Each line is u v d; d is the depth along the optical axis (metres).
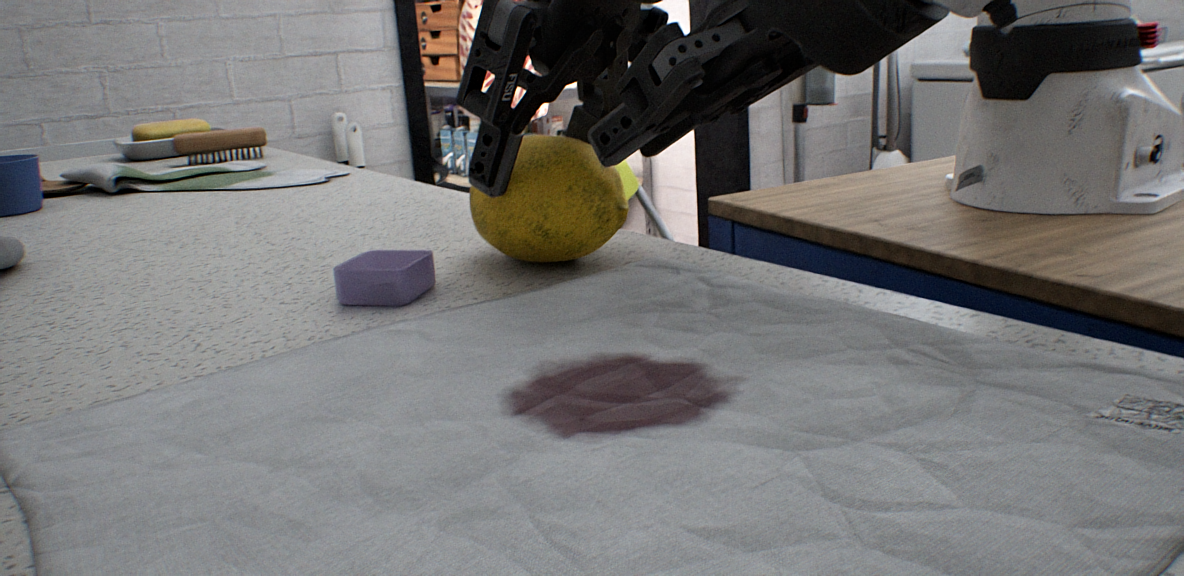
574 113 0.563
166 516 0.277
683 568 0.236
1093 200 0.719
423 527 0.263
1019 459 0.281
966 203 0.772
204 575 0.245
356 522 0.268
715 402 0.334
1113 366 0.344
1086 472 0.270
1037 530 0.243
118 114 1.791
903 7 0.369
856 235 0.706
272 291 0.516
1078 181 0.719
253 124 1.940
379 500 0.279
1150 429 0.294
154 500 0.287
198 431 0.336
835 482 0.274
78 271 0.589
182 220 0.736
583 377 0.365
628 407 0.335
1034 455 0.282
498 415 0.334
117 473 0.306
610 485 0.280
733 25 0.400
